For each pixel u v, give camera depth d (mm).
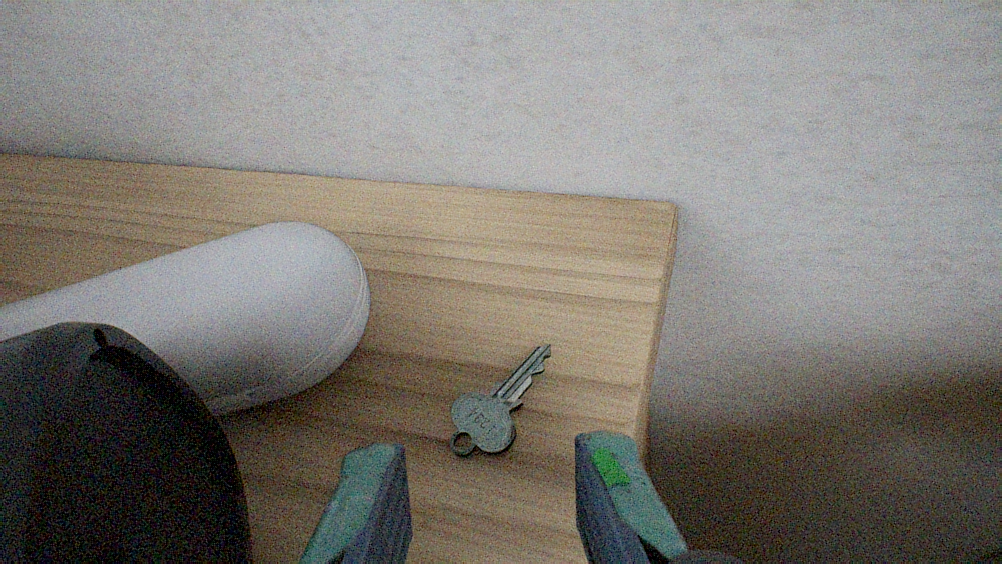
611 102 178
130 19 217
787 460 358
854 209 182
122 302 171
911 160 161
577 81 175
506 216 213
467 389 171
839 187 177
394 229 223
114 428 114
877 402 270
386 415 172
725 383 302
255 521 160
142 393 130
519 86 184
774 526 477
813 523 440
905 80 144
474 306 190
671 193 202
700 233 214
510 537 142
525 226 208
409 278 205
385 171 245
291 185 257
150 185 284
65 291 183
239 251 173
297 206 246
